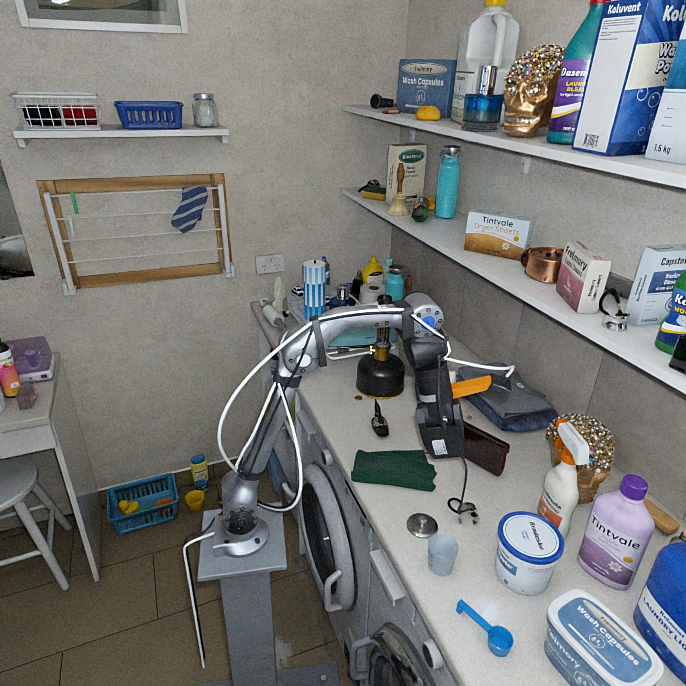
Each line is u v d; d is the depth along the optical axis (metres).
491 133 1.246
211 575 1.007
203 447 2.432
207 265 2.036
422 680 1.086
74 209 1.732
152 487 2.417
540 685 0.862
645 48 0.875
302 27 1.798
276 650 1.810
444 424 0.980
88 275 1.903
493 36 1.331
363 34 1.878
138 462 2.341
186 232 1.907
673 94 0.874
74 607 1.946
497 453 1.250
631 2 0.868
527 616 0.964
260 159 1.940
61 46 1.592
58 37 1.580
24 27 1.544
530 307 1.517
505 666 0.886
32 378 1.780
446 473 1.288
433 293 2.022
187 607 1.946
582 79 1.023
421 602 0.988
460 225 1.645
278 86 1.852
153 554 2.149
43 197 1.737
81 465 2.036
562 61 1.041
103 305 1.974
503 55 1.353
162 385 2.212
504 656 0.898
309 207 2.092
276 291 2.046
